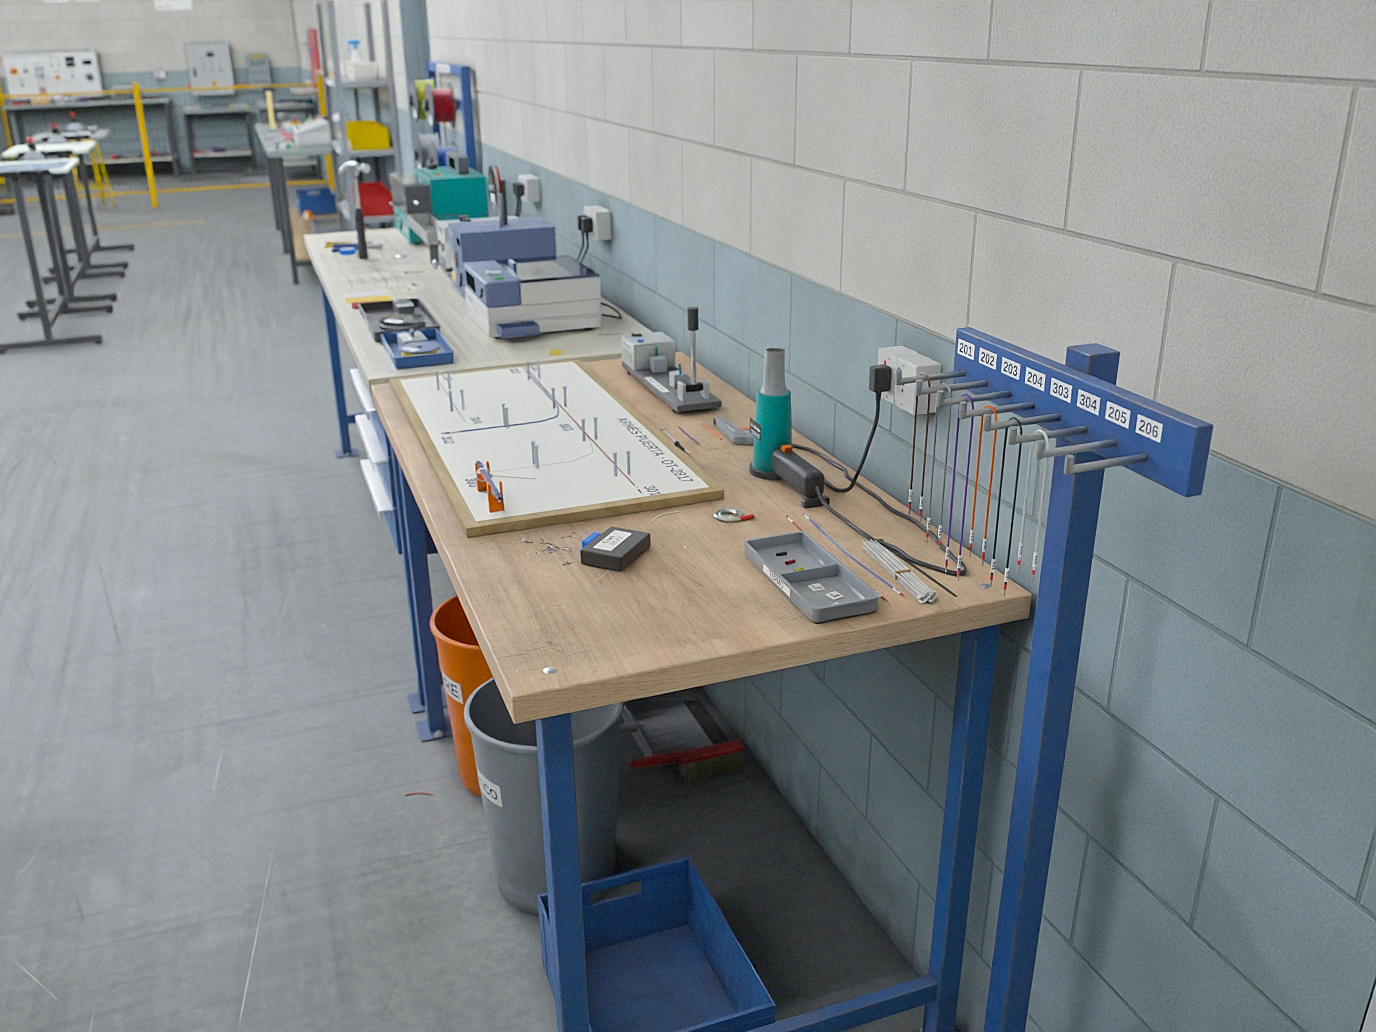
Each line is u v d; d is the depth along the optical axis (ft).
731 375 8.639
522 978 7.187
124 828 8.552
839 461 7.093
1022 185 5.130
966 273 5.632
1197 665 4.539
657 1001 6.987
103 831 8.519
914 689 6.710
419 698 10.120
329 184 39.949
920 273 6.017
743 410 8.034
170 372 19.910
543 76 12.395
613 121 10.386
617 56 10.029
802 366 7.488
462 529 6.194
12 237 33.352
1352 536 3.782
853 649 5.183
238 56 47.718
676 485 6.587
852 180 6.537
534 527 6.202
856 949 7.389
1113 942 5.283
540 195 13.242
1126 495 4.788
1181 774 4.710
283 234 29.895
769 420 6.718
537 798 7.262
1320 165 3.691
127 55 46.295
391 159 25.000
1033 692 4.585
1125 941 5.200
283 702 10.152
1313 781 4.074
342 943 7.468
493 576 5.666
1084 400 3.947
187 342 21.798
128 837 8.456
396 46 22.050
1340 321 3.708
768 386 6.689
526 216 14.029
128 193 37.891
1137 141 4.435
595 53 10.594
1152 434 3.662
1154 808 4.894
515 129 13.929
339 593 12.095
